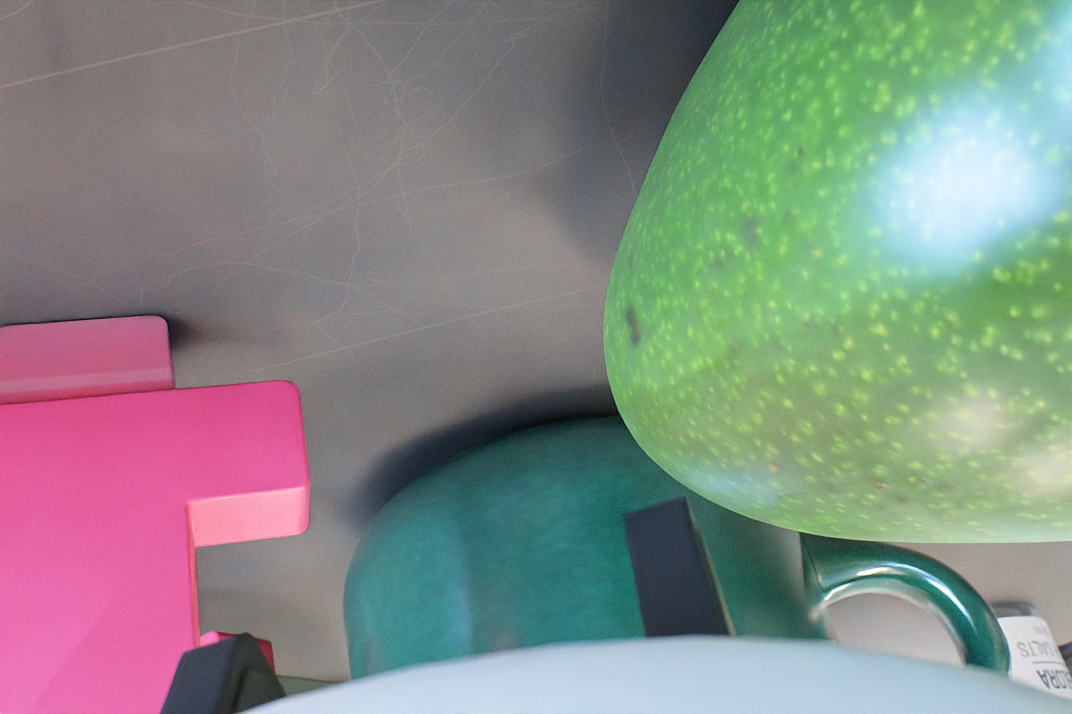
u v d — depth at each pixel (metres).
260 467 0.146
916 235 0.089
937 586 0.208
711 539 0.184
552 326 0.181
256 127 0.133
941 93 0.086
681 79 0.141
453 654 0.178
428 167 0.144
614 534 0.180
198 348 0.166
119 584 0.135
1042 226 0.083
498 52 0.131
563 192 0.154
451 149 0.143
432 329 0.174
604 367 0.195
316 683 0.294
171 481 0.143
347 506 0.218
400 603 0.188
